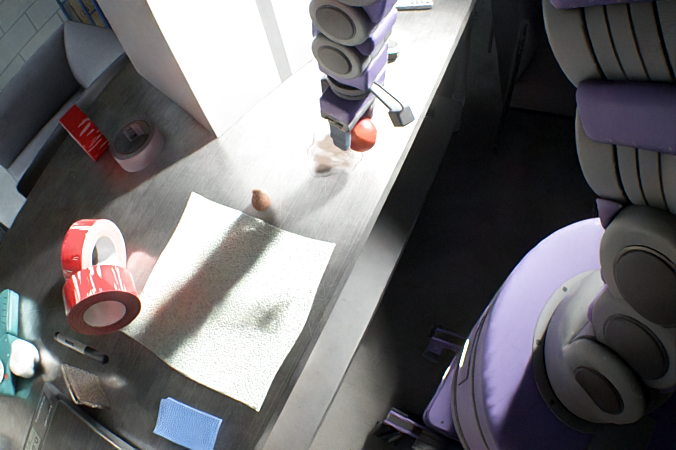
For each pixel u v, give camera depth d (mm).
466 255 1611
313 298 668
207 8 622
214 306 680
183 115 876
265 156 798
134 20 654
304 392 1222
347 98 575
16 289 742
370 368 1472
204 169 803
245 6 677
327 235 712
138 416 608
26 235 800
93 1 1744
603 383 277
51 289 731
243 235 730
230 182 782
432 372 1438
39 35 2231
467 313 1514
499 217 1661
